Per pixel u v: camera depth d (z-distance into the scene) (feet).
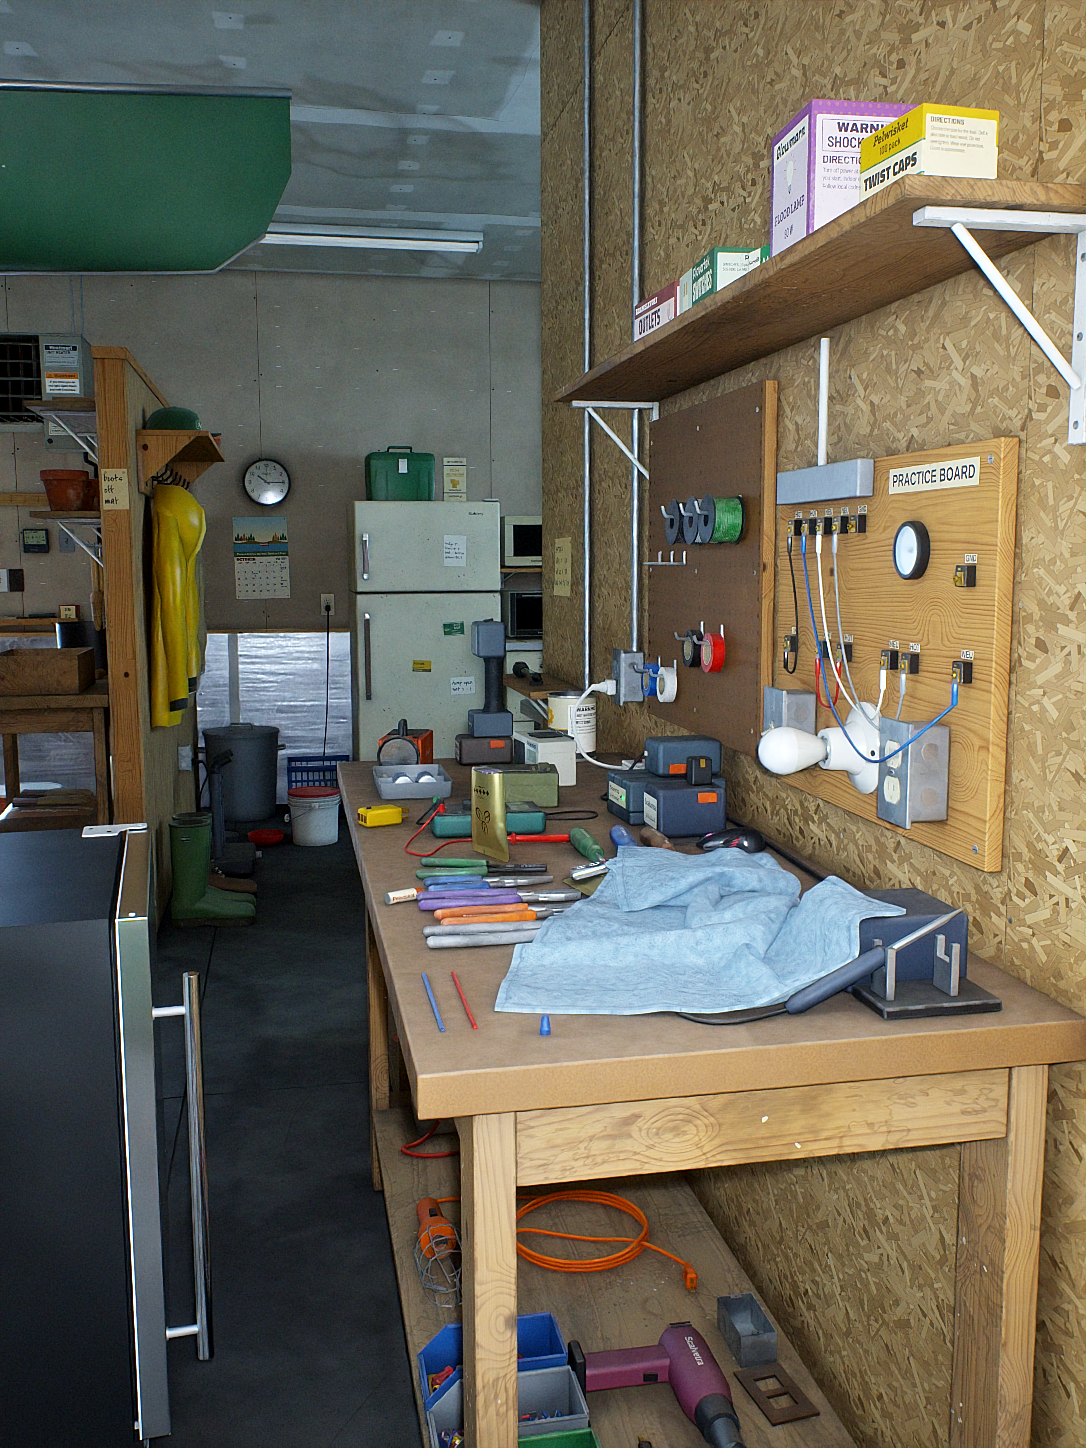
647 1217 7.331
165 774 16.425
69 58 12.466
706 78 7.053
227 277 21.594
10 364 19.777
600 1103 3.582
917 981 4.094
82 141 10.451
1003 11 4.181
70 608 21.294
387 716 20.567
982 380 4.369
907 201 3.550
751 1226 6.868
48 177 10.468
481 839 6.041
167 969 13.657
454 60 12.552
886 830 5.172
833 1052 3.704
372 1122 8.788
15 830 14.905
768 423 6.169
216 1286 7.700
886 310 5.044
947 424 4.607
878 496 5.014
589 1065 3.560
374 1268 7.888
